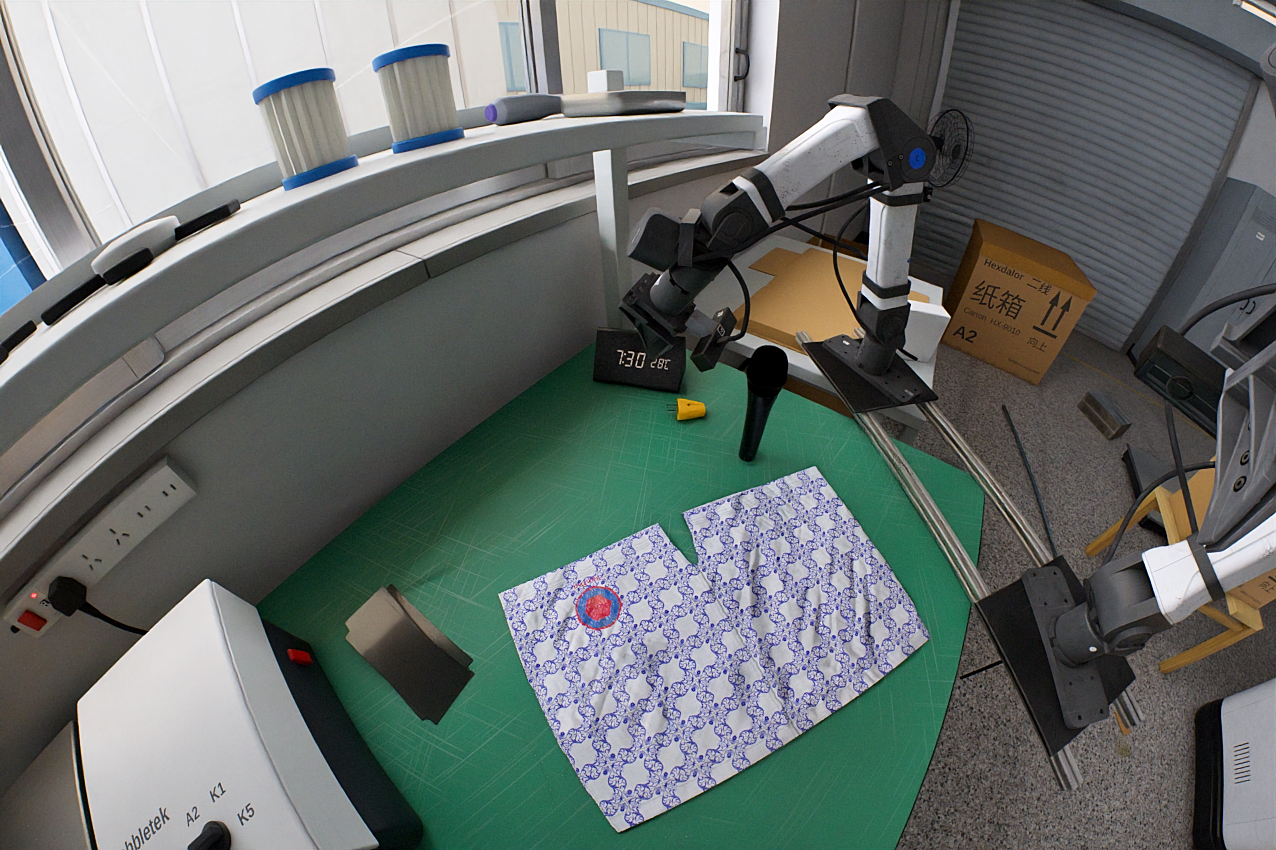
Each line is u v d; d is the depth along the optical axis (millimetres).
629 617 396
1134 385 1905
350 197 133
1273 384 55
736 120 342
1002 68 1796
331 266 447
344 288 418
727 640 374
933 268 3135
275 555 428
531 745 301
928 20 1926
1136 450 1334
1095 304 2249
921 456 543
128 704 139
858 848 215
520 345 694
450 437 644
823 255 1252
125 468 228
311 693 269
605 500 511
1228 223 1019
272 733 177
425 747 289
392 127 213
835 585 407
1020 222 2397
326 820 149
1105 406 1557
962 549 405
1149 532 1083
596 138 226
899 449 556
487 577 431
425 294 500
